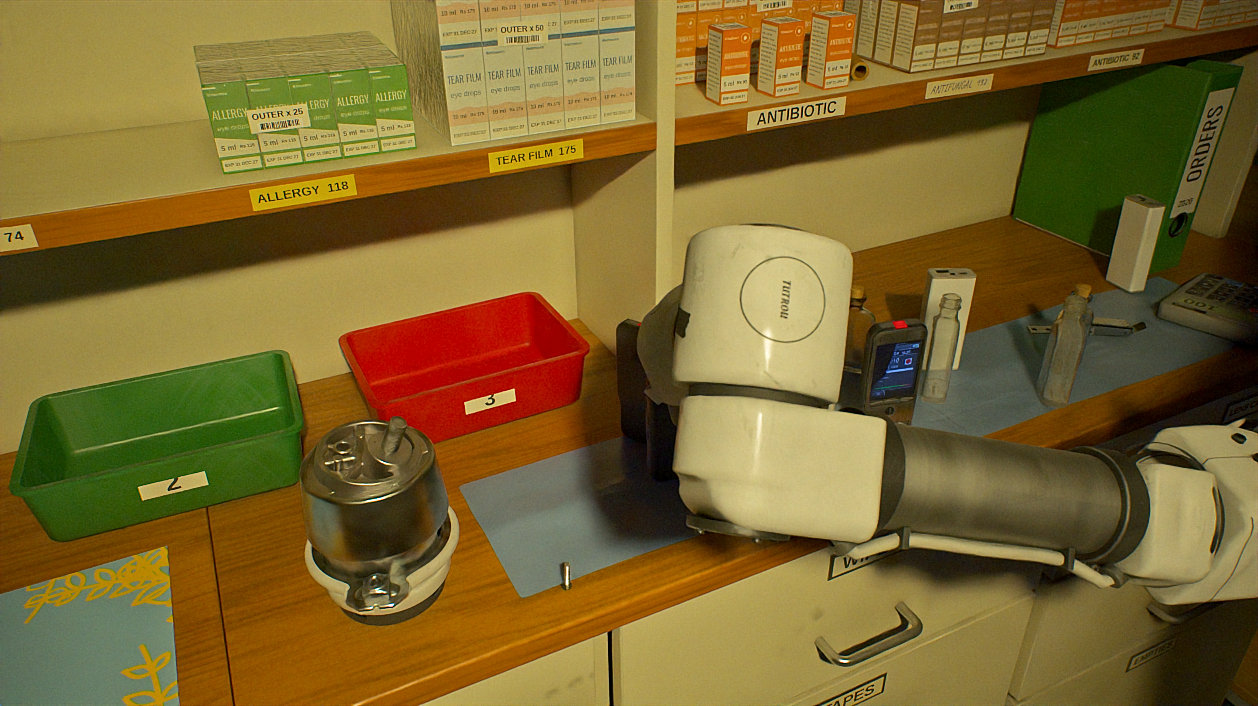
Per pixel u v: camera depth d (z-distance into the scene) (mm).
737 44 801
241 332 908
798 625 816
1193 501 445
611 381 953
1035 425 874
